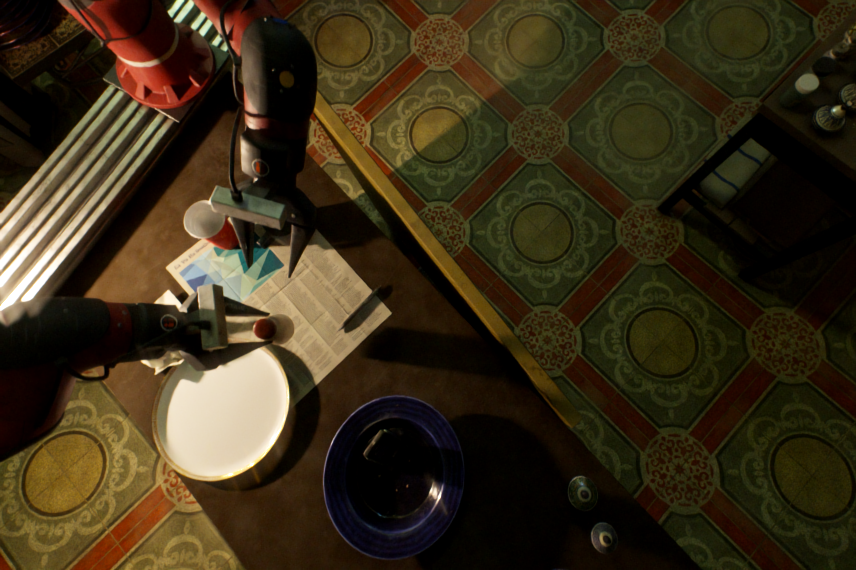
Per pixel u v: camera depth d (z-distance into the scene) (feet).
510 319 6.655
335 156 7.264
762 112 4.805
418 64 7.640
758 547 6.008
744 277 6.722
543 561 3.109
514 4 7.888
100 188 3.579
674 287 6.762
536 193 7.114
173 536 6.034
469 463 3.243
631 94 7.493
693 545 6.002
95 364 2.221
